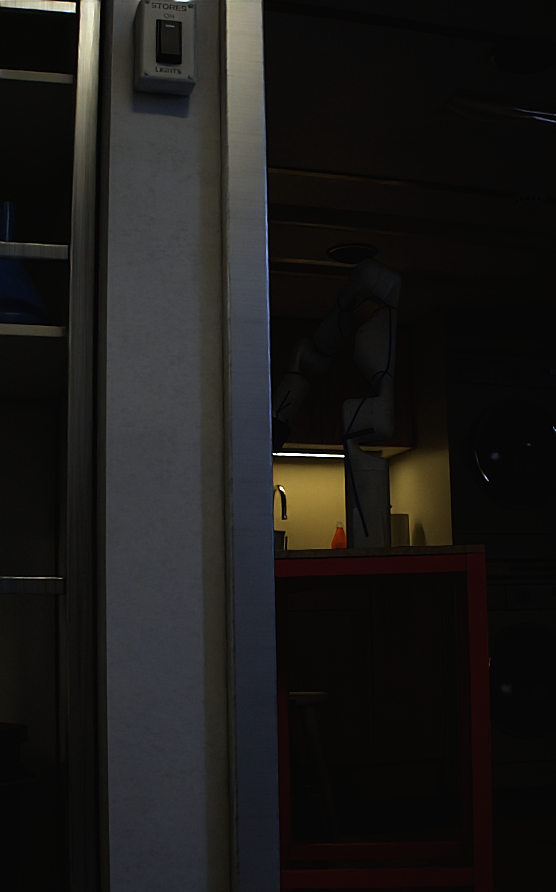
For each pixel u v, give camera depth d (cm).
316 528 530.4
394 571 233.7
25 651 170.1
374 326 268.7
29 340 144.5
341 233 409.6
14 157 170.9
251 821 128.8
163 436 135.4
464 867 225.3
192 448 136.1
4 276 149.6
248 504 134.2
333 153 343.3
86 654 135.8
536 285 465.6
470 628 230.4
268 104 311.3
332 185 367.2
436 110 315.3
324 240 416.4
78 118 145.3
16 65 207.8
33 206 190.1
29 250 142.1
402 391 518.4
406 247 424.3
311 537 529.2
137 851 127.4
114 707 129.3
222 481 136.4
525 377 503.7
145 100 141.0
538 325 525.5
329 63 289.0
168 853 128.3
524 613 487.6
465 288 458.6
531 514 495.0
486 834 224.1
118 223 137.8
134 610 131.5
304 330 510.5
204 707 131.9
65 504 139.0
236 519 133.6
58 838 170.1
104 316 137.6
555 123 314.9
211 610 133.8
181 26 139.5
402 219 395.8
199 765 130.7
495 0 258.5
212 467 136.4
